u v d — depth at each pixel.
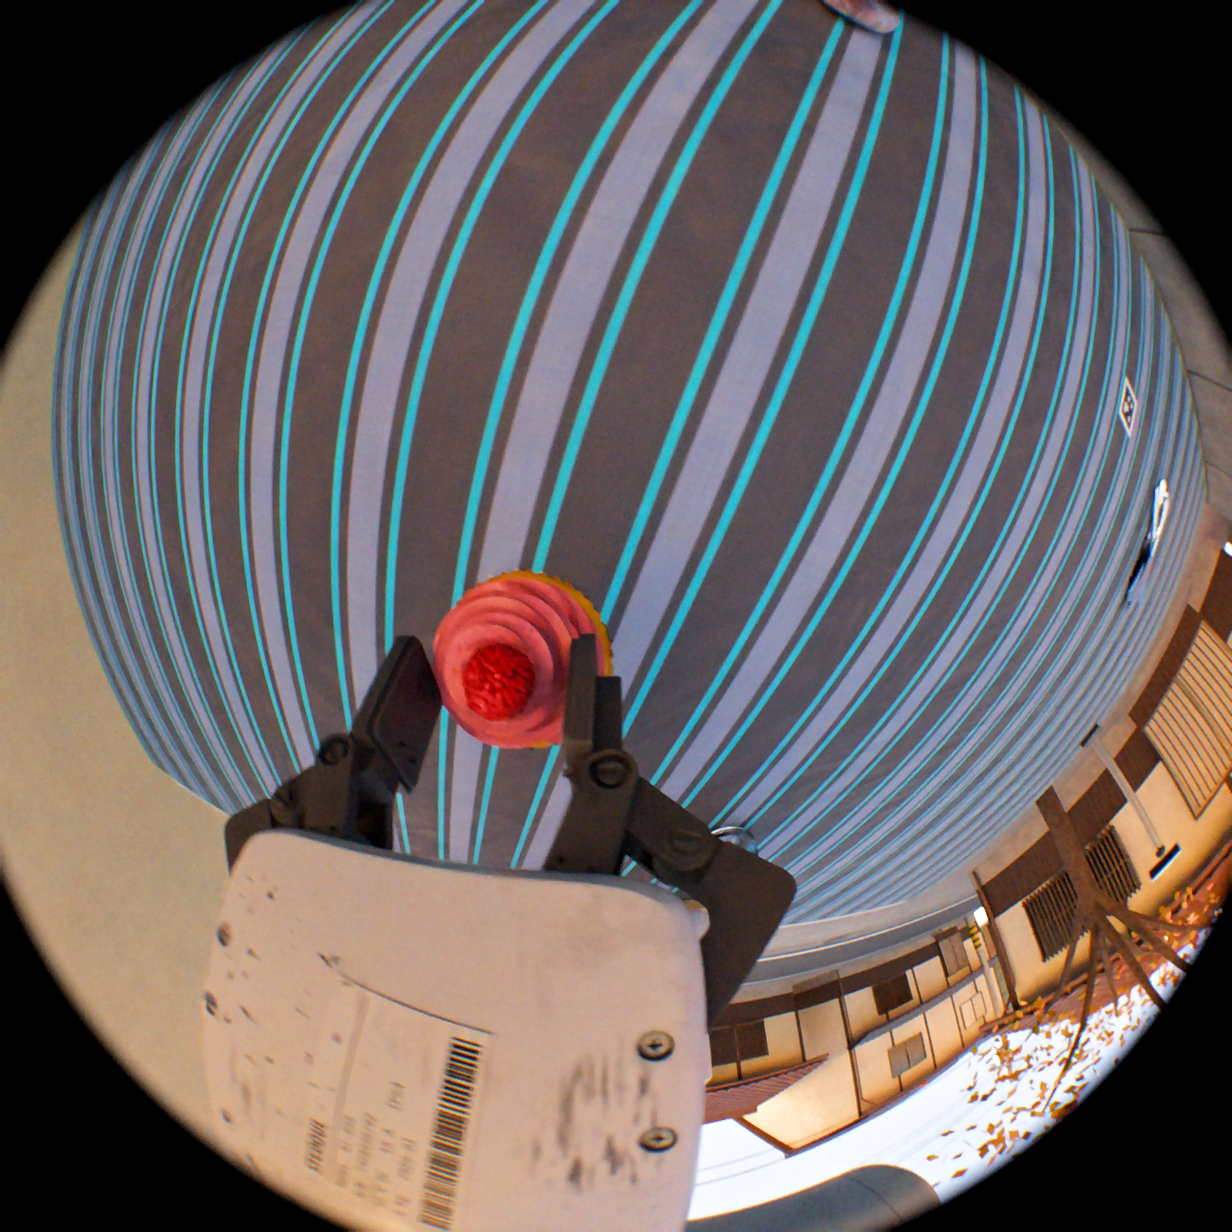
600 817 0.077
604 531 0.224
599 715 0.106
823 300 0.154
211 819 0.833
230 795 0.413
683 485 0.211
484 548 0.227
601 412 0.191
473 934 0.050
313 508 0.206
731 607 0.251
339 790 0.077
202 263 0.094
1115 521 0.203
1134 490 0.178
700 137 0.103
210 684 0.286
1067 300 0.105
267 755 0.340
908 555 0.233
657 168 0.117
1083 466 0.181
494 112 0.087
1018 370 0.154
